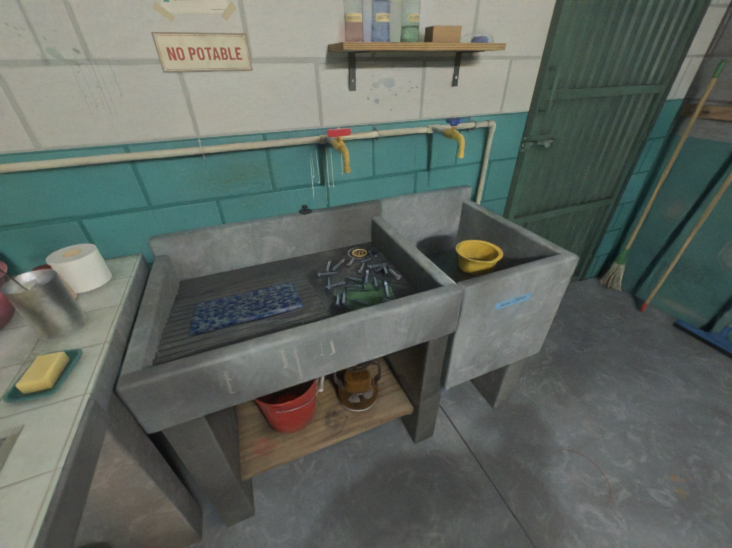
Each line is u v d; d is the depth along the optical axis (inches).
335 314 38.67
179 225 43.08
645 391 61.95
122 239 41.29
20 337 29.72
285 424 44.70
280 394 52.02
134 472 31.70
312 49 38.61
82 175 36.36
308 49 38.45
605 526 44.11
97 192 37.72
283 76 38.90
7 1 28.11
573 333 75.36
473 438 54.65
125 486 32.23
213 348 30.47
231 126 39.48
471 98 49.96
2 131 32.12
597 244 86.19
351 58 40.46
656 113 68.19
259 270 47.19
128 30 31.84
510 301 39.77
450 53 45.17
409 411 49.99
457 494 47.60
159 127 36.78
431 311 34.79
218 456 35.70
